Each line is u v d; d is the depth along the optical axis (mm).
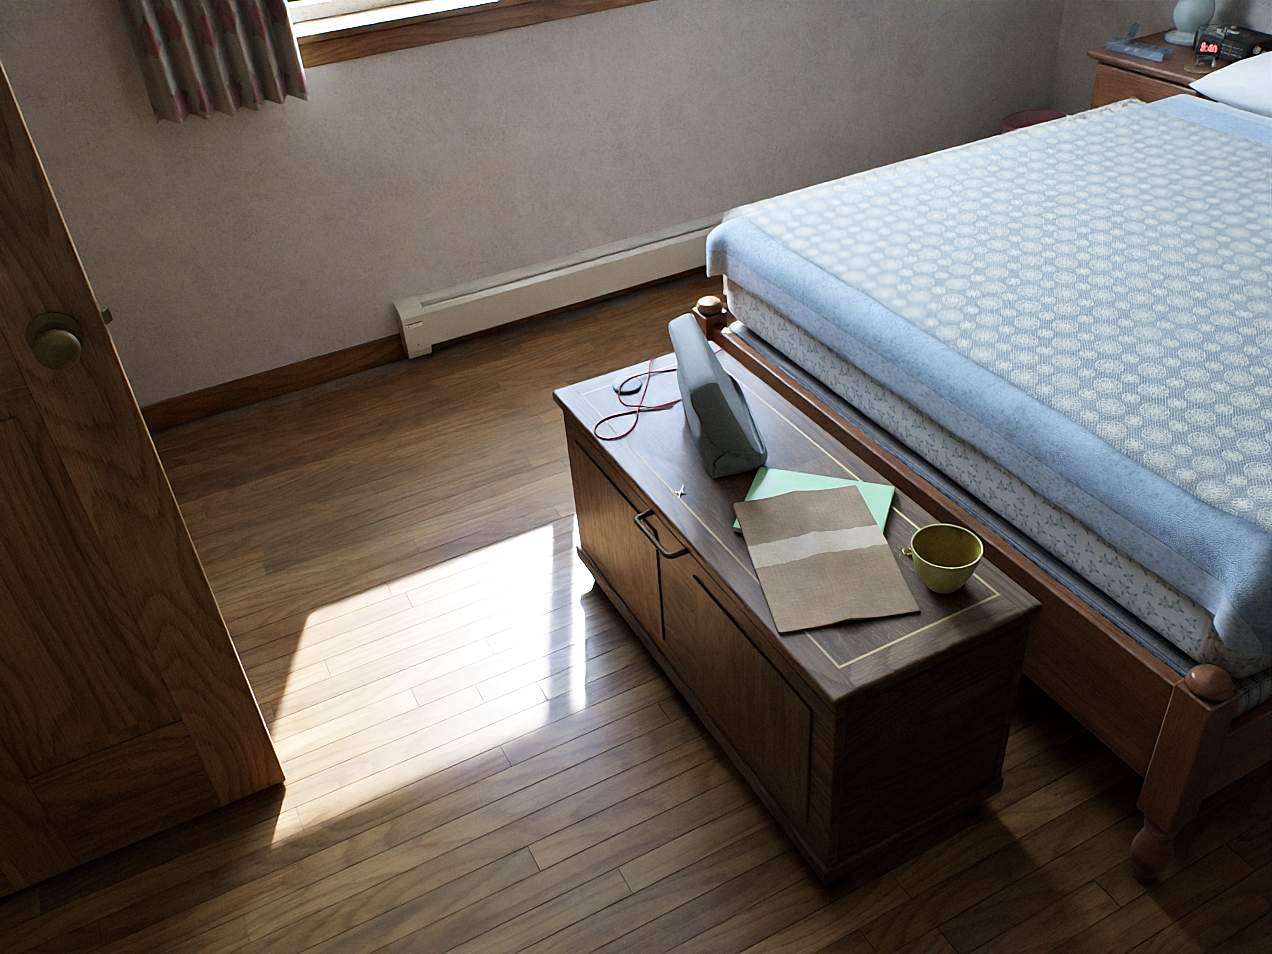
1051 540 1717
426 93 2904
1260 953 1608
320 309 3069
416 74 2867
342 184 2921
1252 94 2671
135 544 1610
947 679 1558
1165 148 2496
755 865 1784
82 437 1494
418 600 2372
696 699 1968
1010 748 1941
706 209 3502
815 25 3349
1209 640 1492
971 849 1781
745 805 1881
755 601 1598
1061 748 1934
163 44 2496
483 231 3180
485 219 3164
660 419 2013
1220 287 1944
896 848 1792
